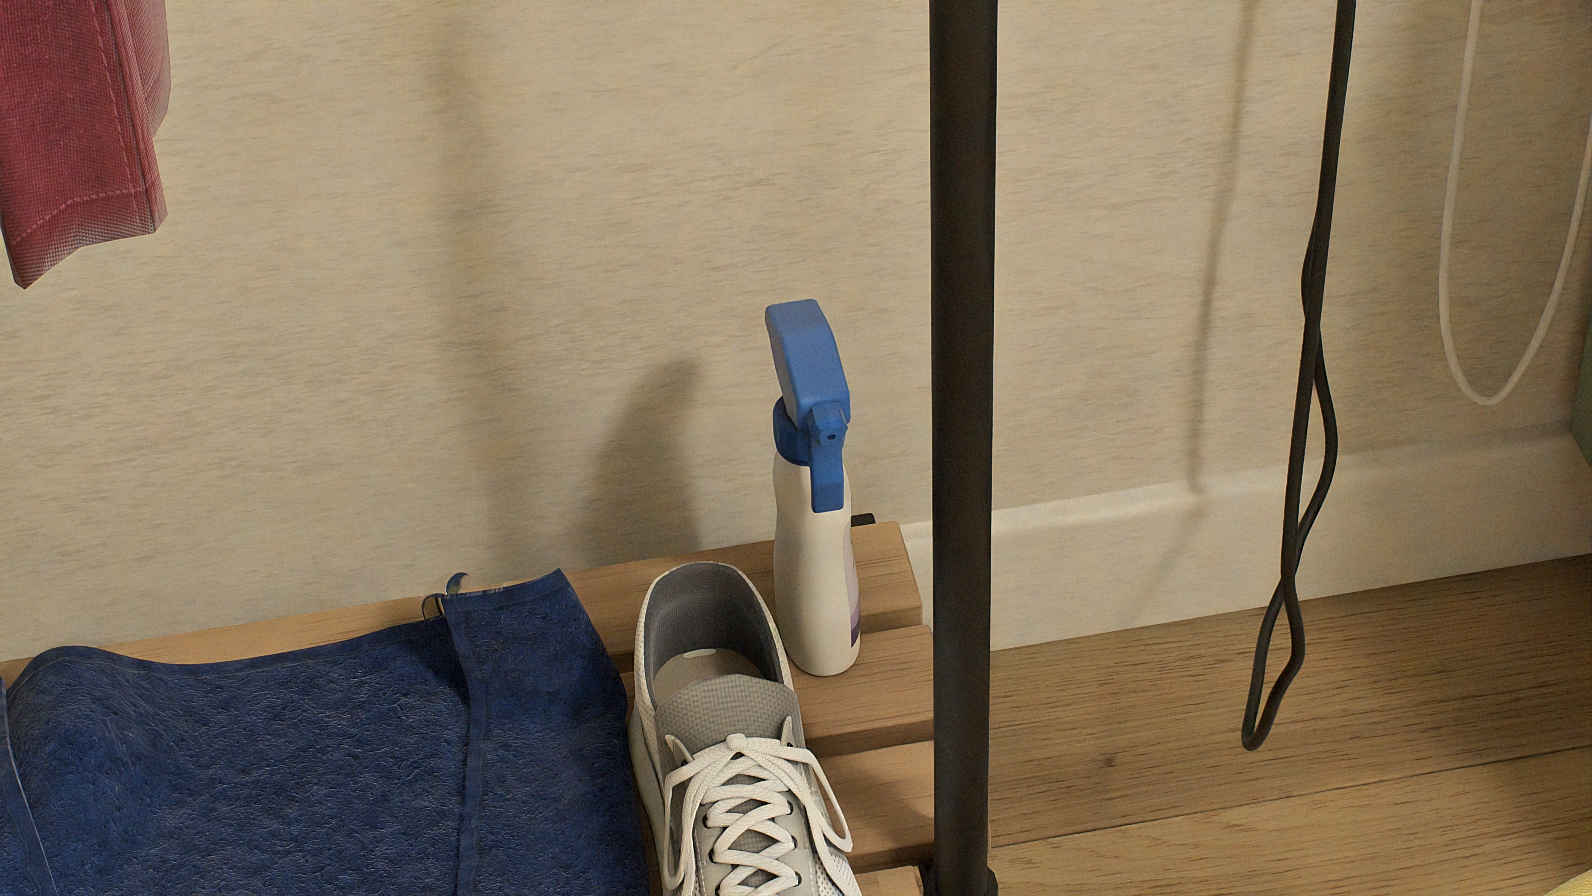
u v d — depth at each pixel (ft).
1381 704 5.797
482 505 5.492
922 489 5.665
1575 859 5.529
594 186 5.064
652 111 4.985
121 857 4.936
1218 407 5.664
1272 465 5.791
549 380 5.326
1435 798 5.637
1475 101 5.288
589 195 5.075
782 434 4.911
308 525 5.447
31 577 5.410
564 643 5.053
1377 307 5.569
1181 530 5.796
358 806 5.003
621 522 5.582
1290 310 5.535
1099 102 5.140
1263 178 5.317
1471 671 5.847
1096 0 4.999
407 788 5.026
